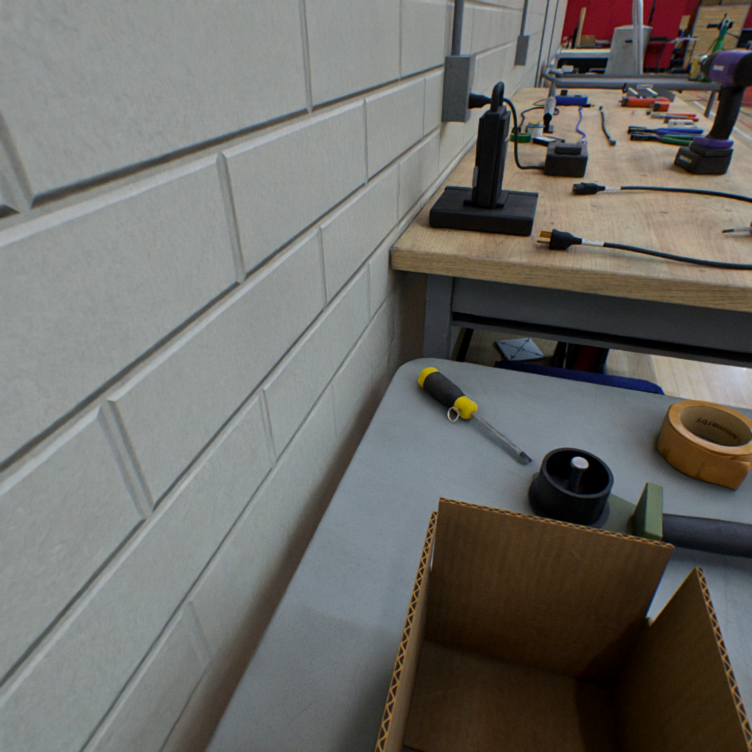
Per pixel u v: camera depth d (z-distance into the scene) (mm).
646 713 328
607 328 809
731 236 813
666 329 781
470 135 1388
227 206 363
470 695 402
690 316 760
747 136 6168
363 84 574
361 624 457
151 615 356
